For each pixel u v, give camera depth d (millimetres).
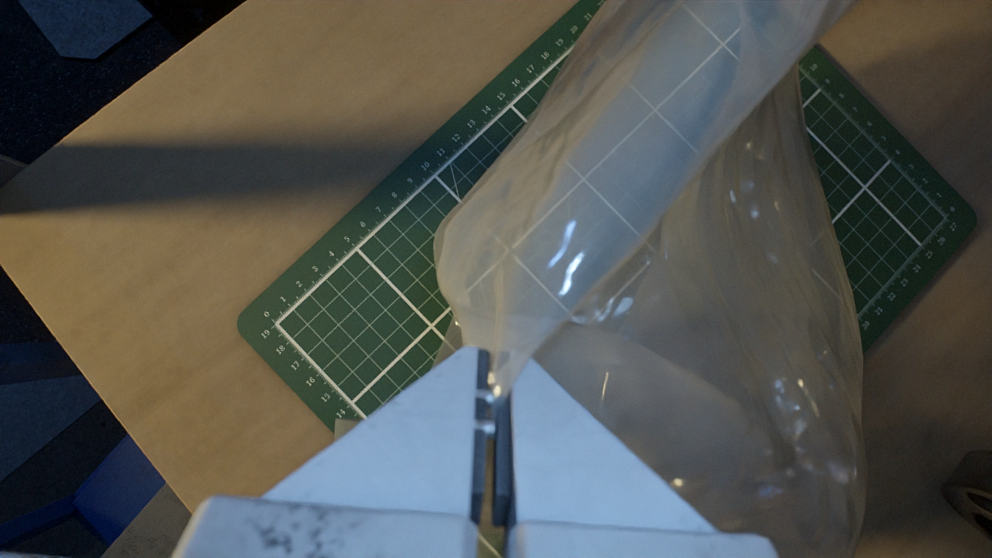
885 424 276
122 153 270
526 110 278
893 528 272
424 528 59
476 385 90
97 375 261
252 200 271
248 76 276
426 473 70
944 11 297
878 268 279
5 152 1131
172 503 782
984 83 295
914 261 281
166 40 1167
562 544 59
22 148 1134
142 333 263
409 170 272
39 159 268
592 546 60
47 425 1085
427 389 86
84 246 265
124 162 270
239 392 263
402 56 281
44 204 266
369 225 269
